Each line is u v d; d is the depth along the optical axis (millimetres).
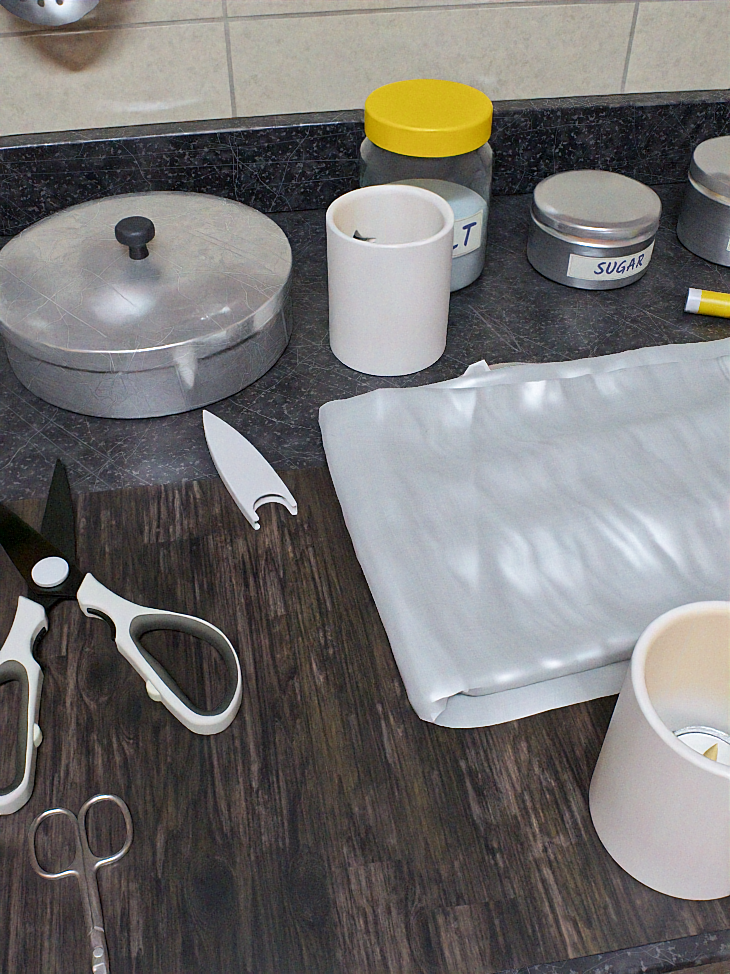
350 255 547
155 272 579
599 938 352
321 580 478
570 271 659
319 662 442
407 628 433
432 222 584
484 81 720
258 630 455
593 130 739
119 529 502
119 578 478
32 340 538
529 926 356
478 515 483
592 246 641
